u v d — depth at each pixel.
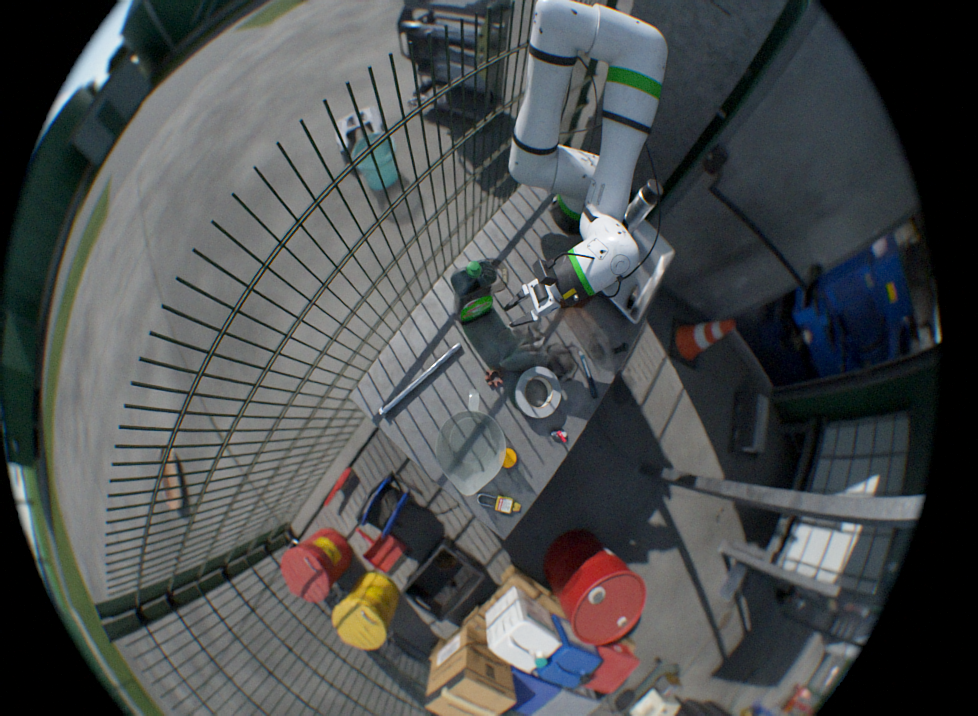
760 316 1.776
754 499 0.655
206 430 0.500
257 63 2.549
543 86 0.480
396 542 1.524
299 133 2.086
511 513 0.766
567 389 0.825
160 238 1.959
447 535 1.524
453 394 0.824
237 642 1.278
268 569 1.455
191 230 1.941
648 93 0.379
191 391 0.411
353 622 1.085
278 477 1.580
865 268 0.661
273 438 1.624
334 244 1.850
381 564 1.496
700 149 1.006
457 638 1.255
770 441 1.583
